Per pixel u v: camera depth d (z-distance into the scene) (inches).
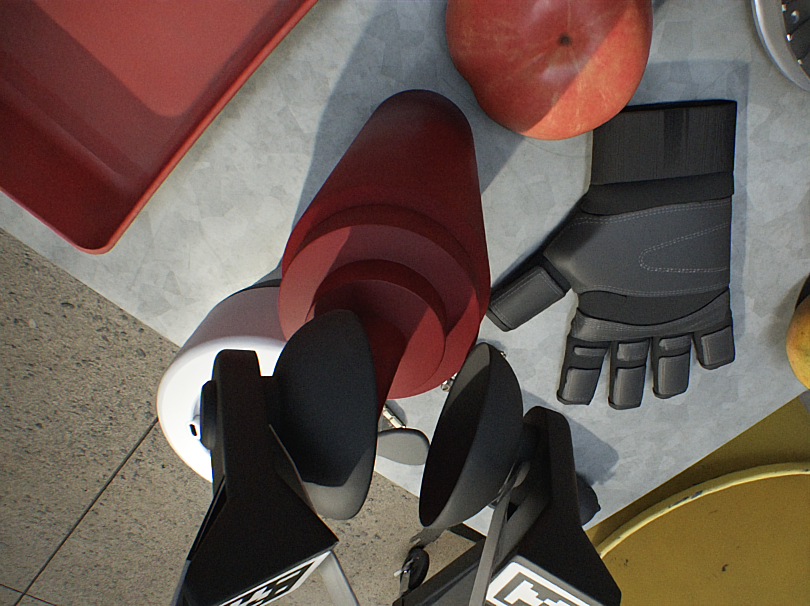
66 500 49.43
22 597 59.37
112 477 48.52
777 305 13.22
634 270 11.09
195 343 7.31
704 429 15.67
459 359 5.19
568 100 7.32
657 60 9.59
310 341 3.51
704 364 13.57
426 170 5.40
